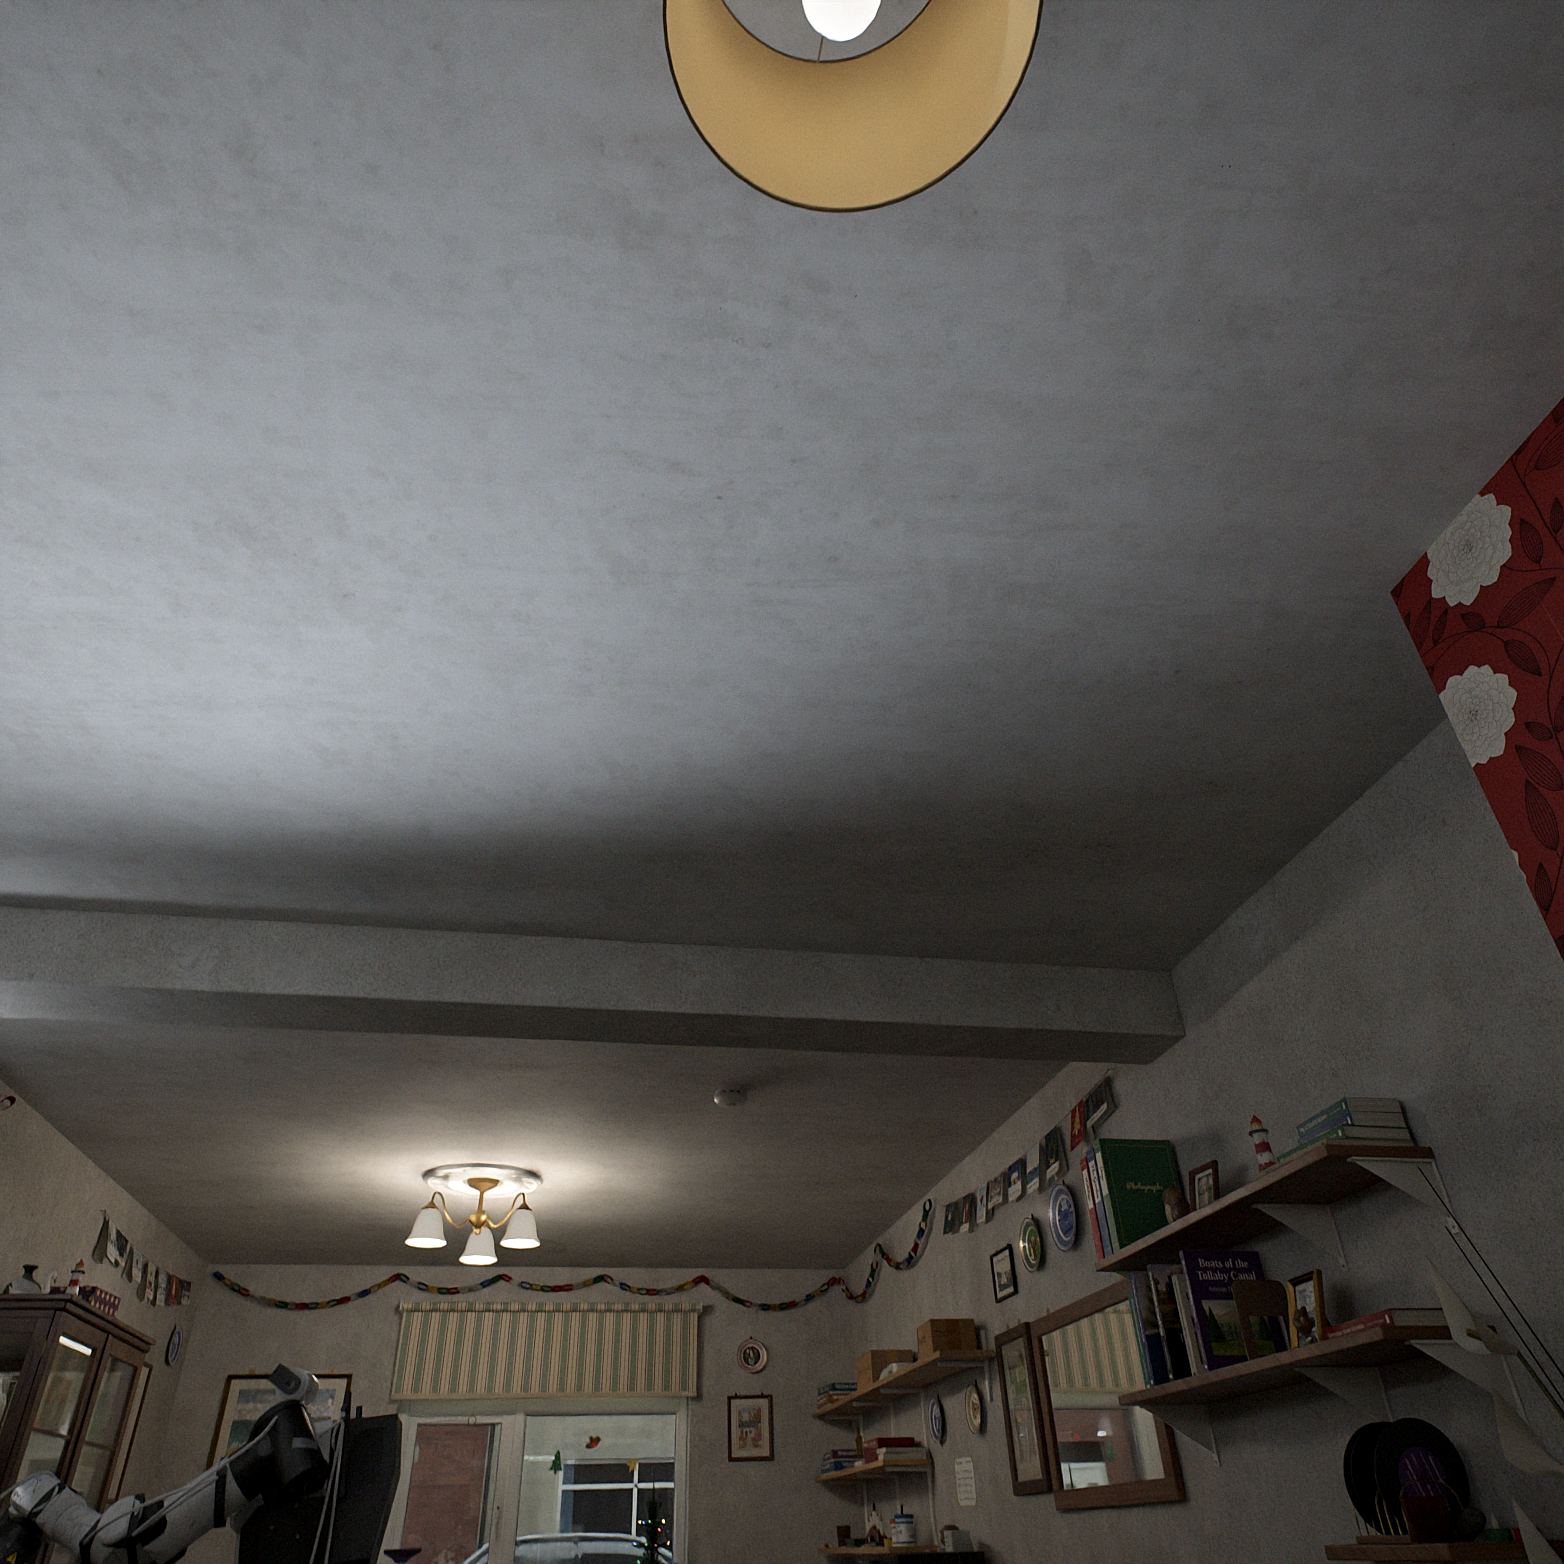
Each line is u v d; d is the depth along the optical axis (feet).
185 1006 8.488
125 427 4.878
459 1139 13.342
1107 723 6.845
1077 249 4.319
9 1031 10.312
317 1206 15.695
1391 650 6.346
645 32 3.662
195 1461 17.010
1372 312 4.576
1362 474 5.279
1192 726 6.894
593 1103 12.398
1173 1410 8.749
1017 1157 12.896
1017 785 7.383
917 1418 15.623
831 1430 18.784
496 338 4.569
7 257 4.233
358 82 3.763
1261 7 3.649
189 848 7.760
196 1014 8.617
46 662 6.129
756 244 4.268
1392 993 7.158
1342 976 7.641
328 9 3.584
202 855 7.841
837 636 6.124
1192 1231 8.140
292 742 6.787
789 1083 12.029
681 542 5.522
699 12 3.020
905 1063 11.619
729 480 5.209
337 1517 7.022
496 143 3.938
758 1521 17.865
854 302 4.478
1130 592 5.899
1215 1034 9.103
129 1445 15.592
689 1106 12.568
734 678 6.397
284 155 3.952
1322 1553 7.379
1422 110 3.928
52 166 3.962
